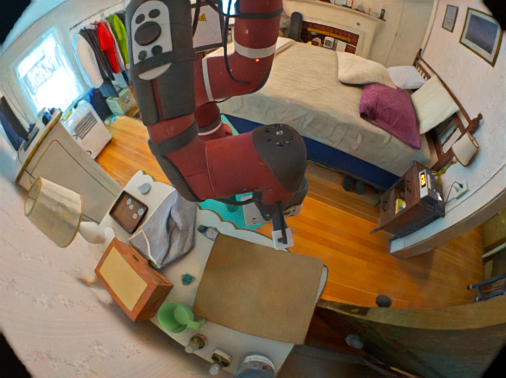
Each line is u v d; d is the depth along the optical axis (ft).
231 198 4.005
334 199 4.781
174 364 0.967
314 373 1.639
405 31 4.339
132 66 0.458
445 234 2.190
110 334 0.815
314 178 5.123
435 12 1.594
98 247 1.669
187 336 1.276
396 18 4.055
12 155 1.087
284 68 4.295
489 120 1.042
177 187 0.745
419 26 3.561
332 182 5.049
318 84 3.860
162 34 0.432
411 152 2.952
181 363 1.038
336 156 4.239
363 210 4.587
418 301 3.083
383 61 6.498
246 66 1.287
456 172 2.144
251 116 4.337
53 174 1.665
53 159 1.602
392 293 3.372
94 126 5.104
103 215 3.034
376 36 5.562
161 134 0.615
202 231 1.584
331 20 5.856
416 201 2.458
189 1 0.446
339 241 4.203
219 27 1.204
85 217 2.553
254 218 1.279
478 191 1.389
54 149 1.573
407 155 3.053
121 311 1.295
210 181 0.763
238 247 1.682
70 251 1.474
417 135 2.809
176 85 0.558
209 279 1.555
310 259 1.646
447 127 2.440
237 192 0.807
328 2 4.935
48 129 1.308
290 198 1.029
